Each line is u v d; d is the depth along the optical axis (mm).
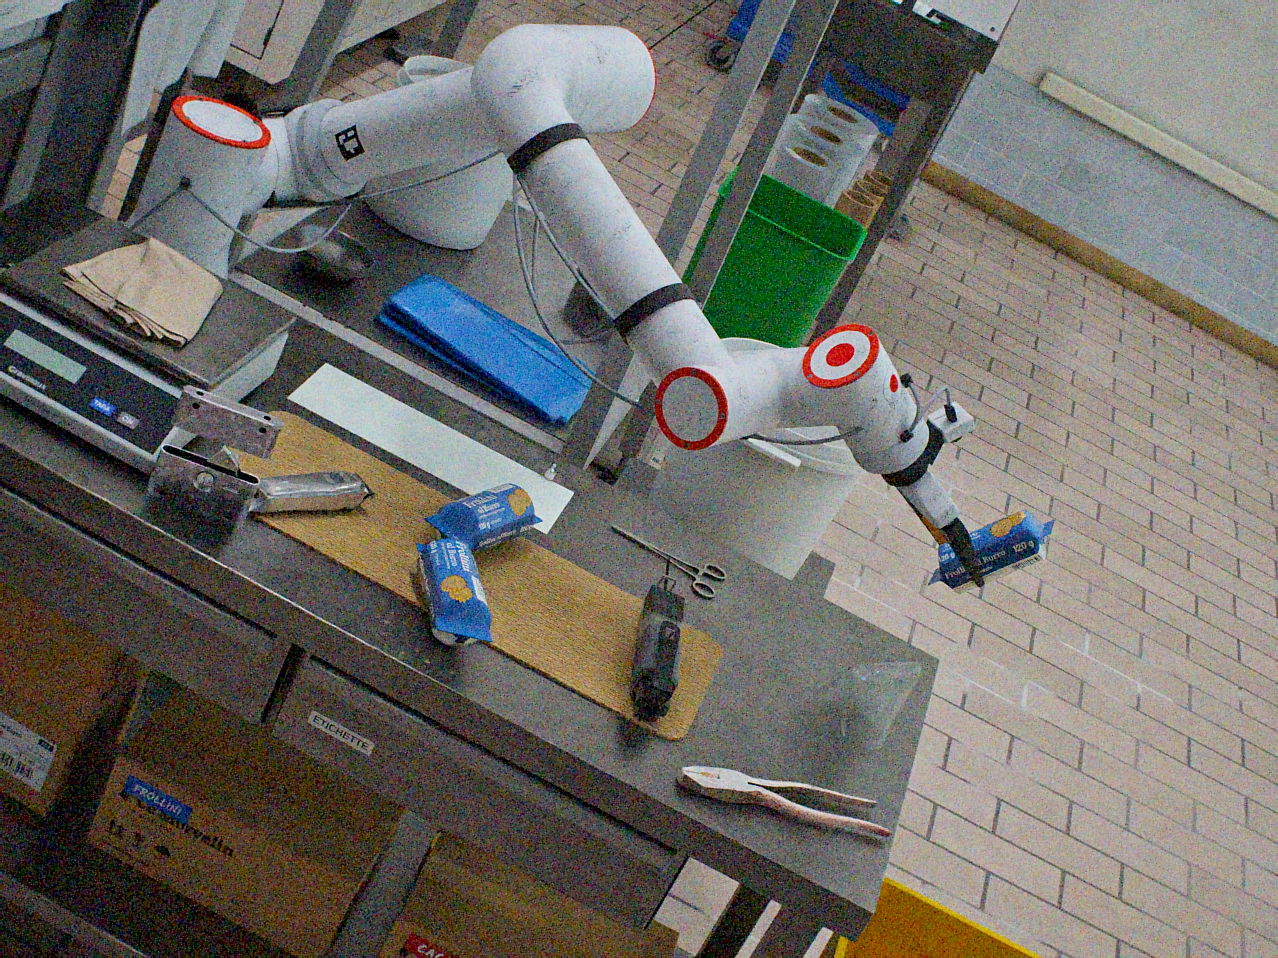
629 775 1977
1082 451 5513
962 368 5652
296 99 3095
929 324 5840
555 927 2353
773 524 2821
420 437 2362
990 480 5065
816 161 5184
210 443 2159
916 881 3452
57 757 2303
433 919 2276
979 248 6680
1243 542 5468
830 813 2068
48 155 2615
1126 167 6905
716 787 1995
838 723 2223
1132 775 4092
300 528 2090
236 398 2218
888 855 2048
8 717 2300
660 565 2351
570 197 2045
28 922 2524
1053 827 3790
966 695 4080
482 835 2064
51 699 2274
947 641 4242
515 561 2216
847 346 2038
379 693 2000
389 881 2511
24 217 2403
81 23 2466
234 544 2021
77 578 2069
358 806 2386
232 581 1986
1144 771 4128
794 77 3699
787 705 2210
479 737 1983
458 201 3575
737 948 2578
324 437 2265
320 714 2057
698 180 3012
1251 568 5333
